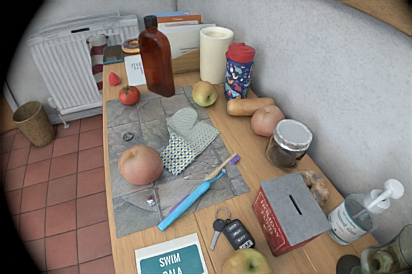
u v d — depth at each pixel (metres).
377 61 0.293
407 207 0.296
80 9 1.084
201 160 0.437
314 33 0.393
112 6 1.158
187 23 0.827
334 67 0.373
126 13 1.225
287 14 0.445
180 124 0.503
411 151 0.276
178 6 1.286
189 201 0.352
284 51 0.491
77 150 1.370
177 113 0.530
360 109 0.345
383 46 0.277
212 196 0.382
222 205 0.373
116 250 0.302
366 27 0.292
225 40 0.549
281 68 0.519
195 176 0.409
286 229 0.266
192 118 0.521
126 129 0.480
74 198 1.130
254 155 0.462
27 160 1.262
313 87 0.437
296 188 0.311
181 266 0.297
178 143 0.435
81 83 1.297
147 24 0.441
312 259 0.318
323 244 0.337
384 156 0.322
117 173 0.397
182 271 0.292
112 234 0.318
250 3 0.562
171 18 0.791
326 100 0.413
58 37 1.035
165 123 0.506
